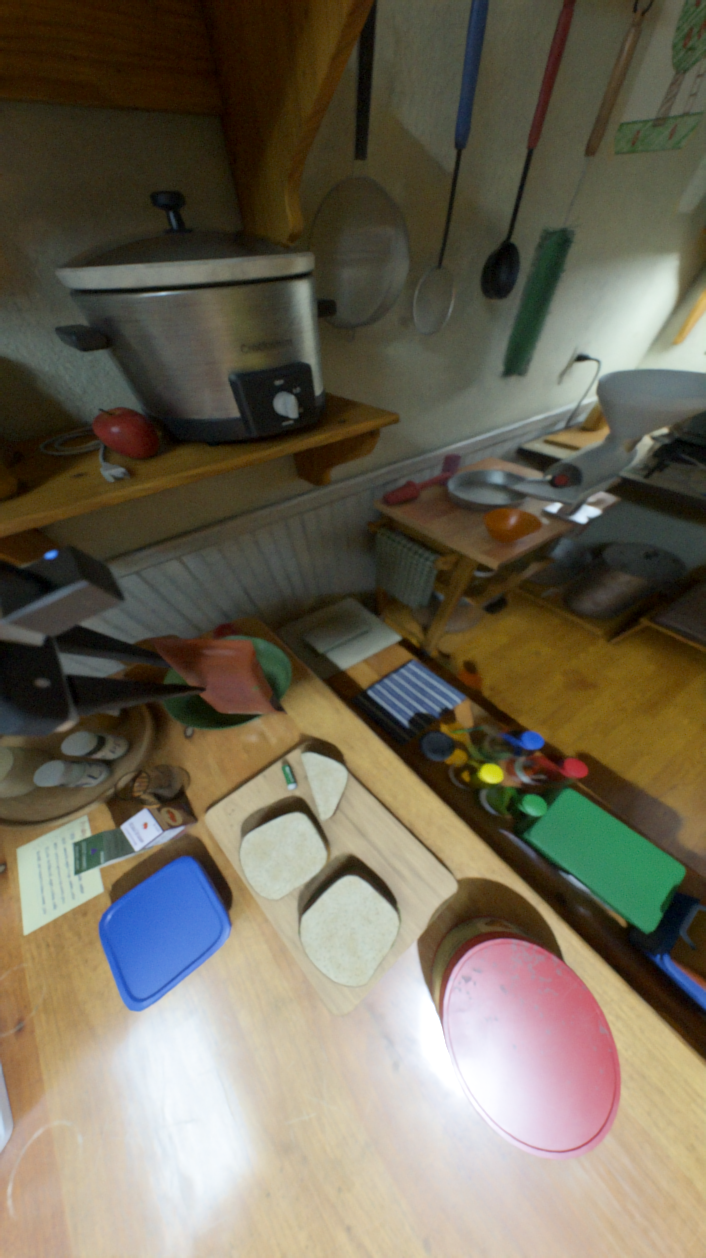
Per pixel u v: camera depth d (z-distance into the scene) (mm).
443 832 501
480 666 1479
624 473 1003
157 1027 386
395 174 478
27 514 340
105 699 186
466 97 414
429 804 527
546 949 370
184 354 331
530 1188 312
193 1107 349
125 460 420
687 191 769
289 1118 342
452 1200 310
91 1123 345
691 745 1218
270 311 322
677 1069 352
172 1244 301
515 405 1037
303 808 518
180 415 393
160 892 439
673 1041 364
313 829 472
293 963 416
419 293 580
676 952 524
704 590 1085
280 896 425
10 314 392
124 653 239
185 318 305
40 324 409
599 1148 324
